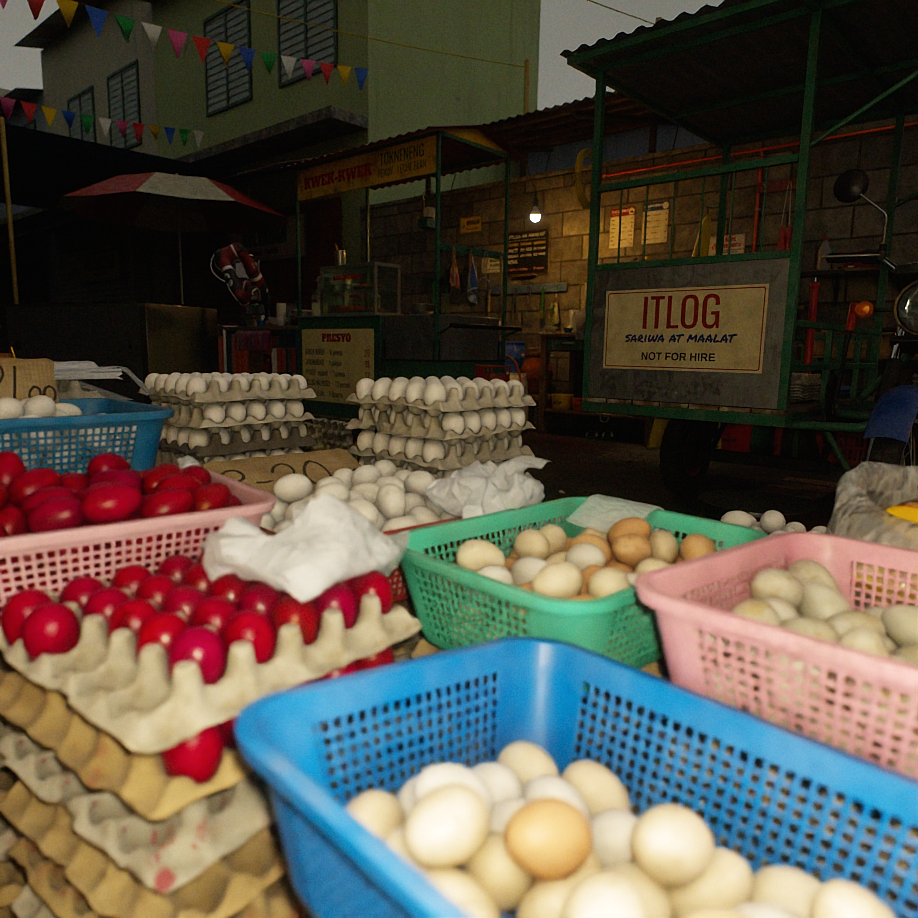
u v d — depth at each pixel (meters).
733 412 2.491
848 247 4.503
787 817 0.483
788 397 2.378
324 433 3.282
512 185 6.192
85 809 0.565
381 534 0.752
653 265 2.633
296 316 4.865
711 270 2.494
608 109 4.776
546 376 5.611
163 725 0.504
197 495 0.853
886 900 0.435
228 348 5.437
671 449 3.169
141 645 0.569
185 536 0.824
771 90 2.963
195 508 0.846
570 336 5.376
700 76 2.815
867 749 0.475
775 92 2.914
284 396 1.538
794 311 2.323
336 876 0.386
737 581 0.713
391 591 0.704
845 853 0.528
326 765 0.494
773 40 2.502
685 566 0.649
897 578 0.766
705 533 0.949
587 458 4.417
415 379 1.407
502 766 0.540
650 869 0.417
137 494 0.771
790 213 4.714
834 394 2.615
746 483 3.663
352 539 0.675
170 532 0.802
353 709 0.514
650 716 0.796
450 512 1.043
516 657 0.635
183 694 0.516
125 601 0.614
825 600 0.706
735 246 4.967
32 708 0.630
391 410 1.418
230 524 0.739
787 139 4.675
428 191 6.921
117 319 4.187
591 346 2.851
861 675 0.464
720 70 2.761
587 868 0.443
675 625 0.562
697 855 0.418
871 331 3.107
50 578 0.736
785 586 0.698
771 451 4.878
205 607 0.611
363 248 7.576
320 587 0.624
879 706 0.484
